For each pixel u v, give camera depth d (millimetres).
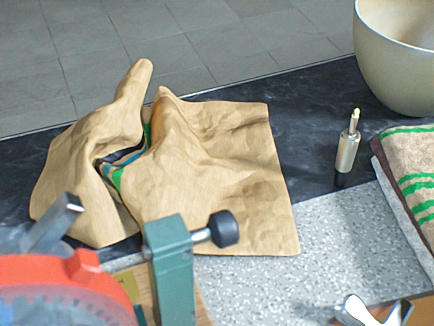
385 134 566
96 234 507
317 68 739
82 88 2304
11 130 2110
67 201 296
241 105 680
